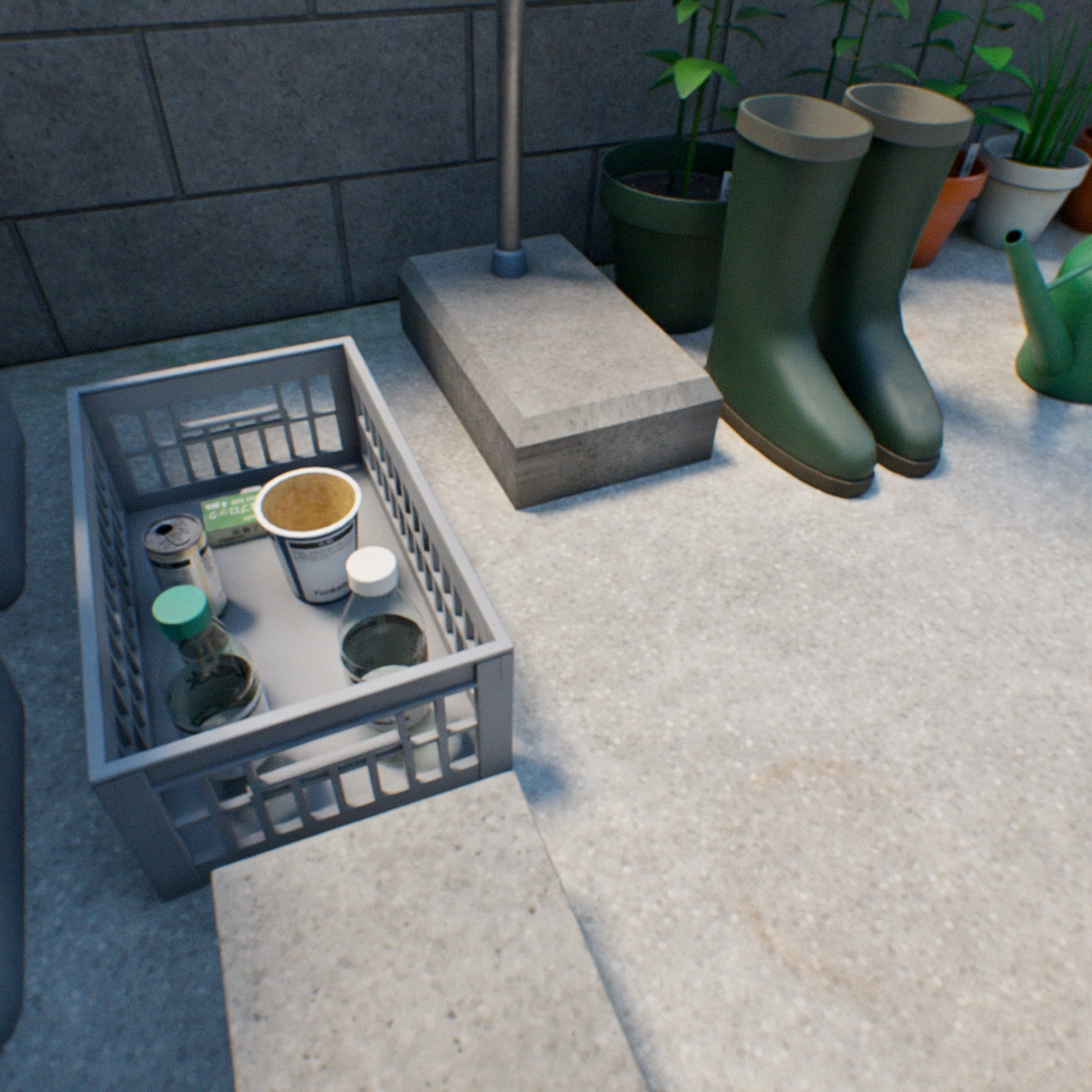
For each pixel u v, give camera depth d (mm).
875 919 632
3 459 879
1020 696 788
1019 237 914
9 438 930
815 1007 586
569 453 934
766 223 921
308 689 755
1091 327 1088
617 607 855
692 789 707
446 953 462
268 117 1069
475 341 1006
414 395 1121
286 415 920
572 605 855
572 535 931
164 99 1011
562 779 710
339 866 496
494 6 1098
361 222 1205
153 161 1048
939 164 918
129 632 740
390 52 1078
